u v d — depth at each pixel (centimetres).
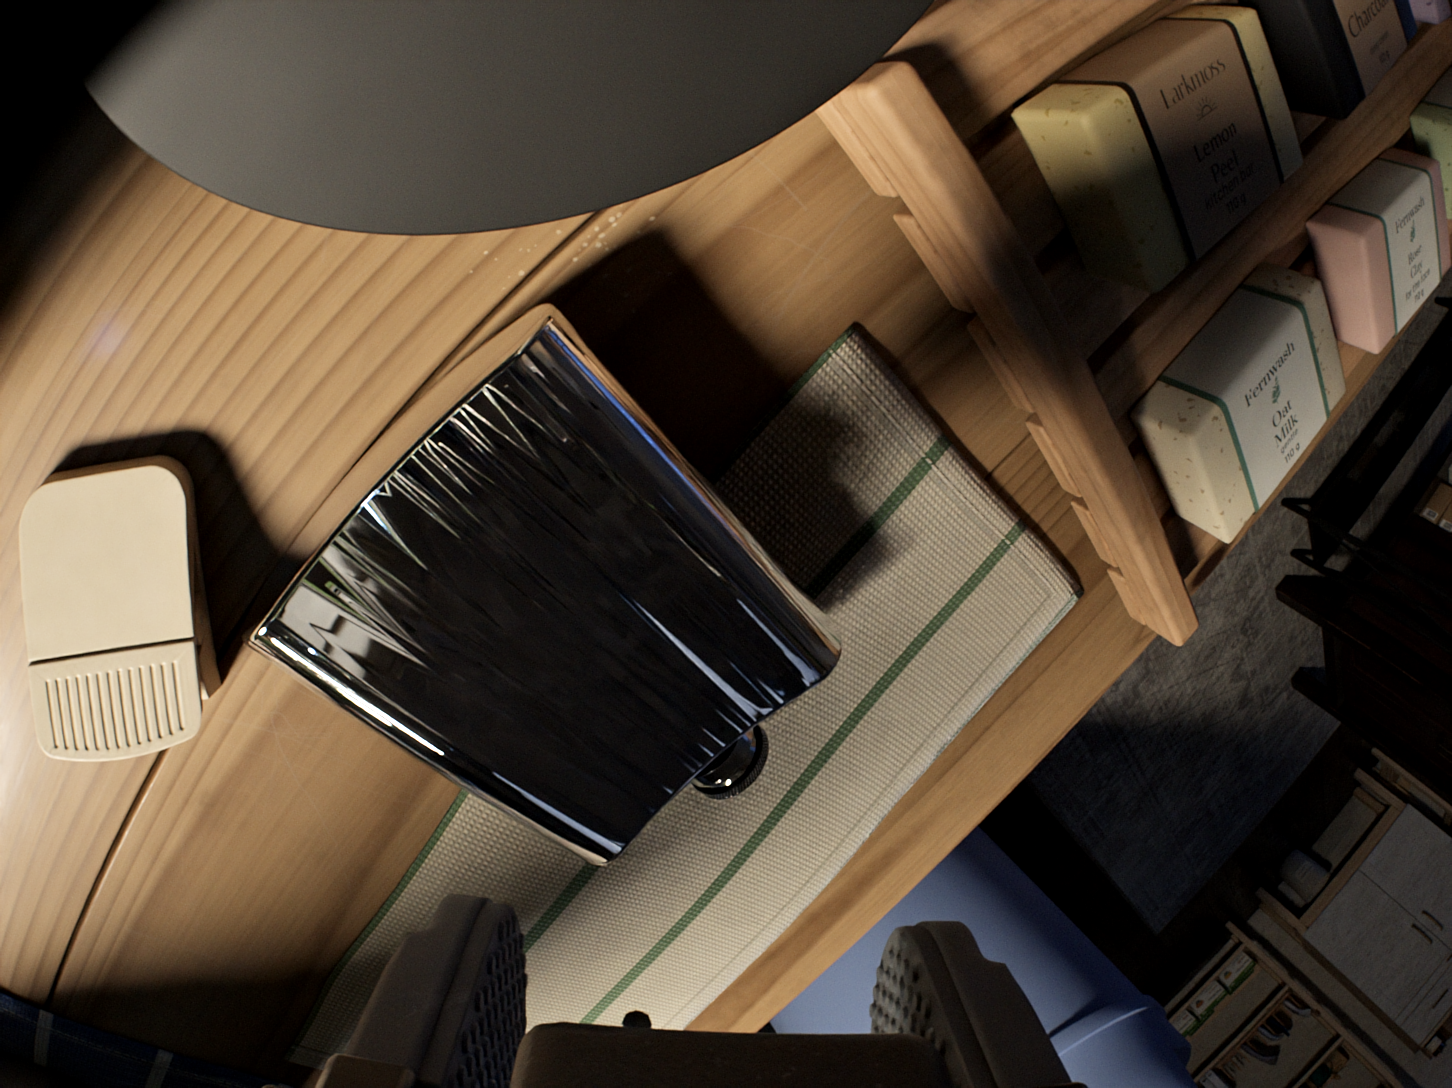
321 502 16.5
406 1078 7.8
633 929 28.3
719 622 19.6
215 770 17.9
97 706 13.0
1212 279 23.3
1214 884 313.4
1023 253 17.4
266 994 22.0
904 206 18.2
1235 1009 359.0
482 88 7.6
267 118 6.6
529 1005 27.8
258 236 12.6
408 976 9.6
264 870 20.0
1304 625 234.7
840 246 19.5
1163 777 232.1
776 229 18.4
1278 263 24.4
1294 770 296.1
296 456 15.6
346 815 20.7
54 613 12.2
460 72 7.3
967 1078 9.4
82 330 11.2
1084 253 20.0
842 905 34.2
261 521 15.9
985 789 34.9
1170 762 229.4
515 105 7.9
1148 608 28.8
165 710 13.9
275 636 14.5
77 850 16.3
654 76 8.3
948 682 29.6
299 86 6.4
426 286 15.3
